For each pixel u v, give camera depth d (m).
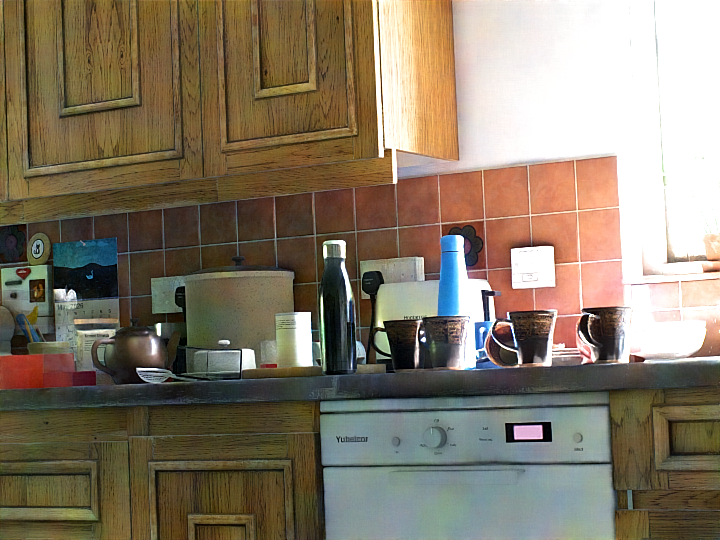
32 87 4.043
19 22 4.060
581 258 3.675
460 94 3.848
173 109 3.822
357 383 3.187
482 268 3.797
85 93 3.958
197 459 3.402
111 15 3.926
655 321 3.584
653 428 2.910
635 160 3.725
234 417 3.410
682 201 3.626
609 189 3.647
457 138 3.843
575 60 3.705
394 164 3.592
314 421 3.288
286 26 3.675
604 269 3.647
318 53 3.631
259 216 4.110
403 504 3.172
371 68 3.561
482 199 3.803
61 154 3.990
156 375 3.517
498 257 3.778
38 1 4.042
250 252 4.121
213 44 3.772
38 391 3.590
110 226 4.346
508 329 3.326
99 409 3.589
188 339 3.897
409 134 3.656
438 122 3.771
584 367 2.955
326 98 3.617
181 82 3.814
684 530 2.877
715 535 2.849
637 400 2.927
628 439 2.934
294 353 3.485
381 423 3.197
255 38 3.706
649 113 3.720
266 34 3.701
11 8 4.084
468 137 3.834
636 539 2.920
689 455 2.881
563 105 3.717
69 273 4.409
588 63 3.689
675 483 2.888
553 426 3.016
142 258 4.290
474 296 3.579
